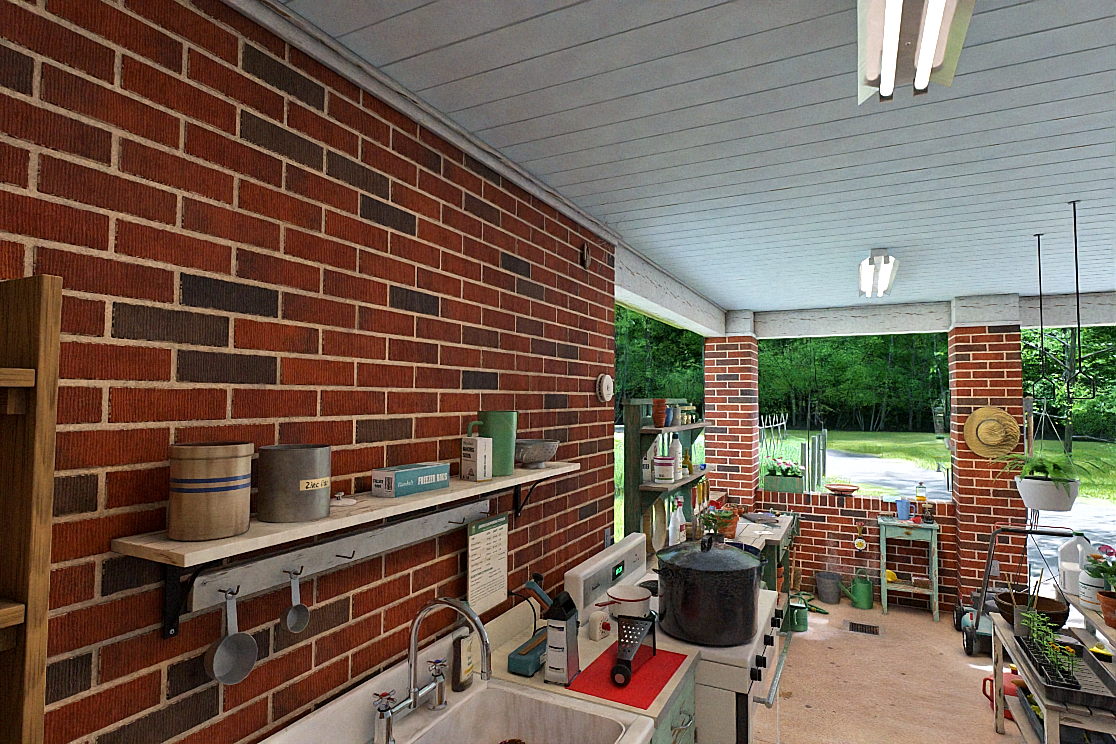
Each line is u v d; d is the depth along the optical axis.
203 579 1.089
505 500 2.055
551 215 2.401
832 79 1.529
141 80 1.025
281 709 1.251
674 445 3.189
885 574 4.826
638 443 3.010
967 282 4.169
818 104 1.659
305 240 1.327
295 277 1.302
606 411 2.887
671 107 1.681
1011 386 4.558
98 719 0.953
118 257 0.992
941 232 2.924
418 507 1.346
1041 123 1.765
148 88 1.035
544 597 1.869
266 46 1.245
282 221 1.278
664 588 2.091
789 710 3.323
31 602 0.611
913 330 5.062
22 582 0.615
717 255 3.420
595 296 2.790
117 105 0.991
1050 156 2.004
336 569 1.394
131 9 1.012
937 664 3.906
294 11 1.268
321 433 1.358
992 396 4.609
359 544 1.429
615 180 2.248
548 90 1.591
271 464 1.105
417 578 1.642
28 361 0.629
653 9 1.257
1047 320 4.657
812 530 5.339
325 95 1.387
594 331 2.773
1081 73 1.493
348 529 1.425
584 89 1.585
